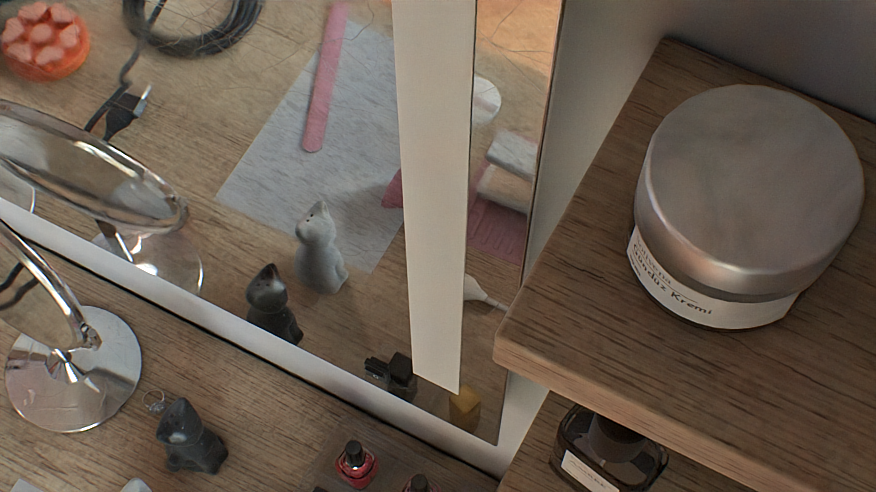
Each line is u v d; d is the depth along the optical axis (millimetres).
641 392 383
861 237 404
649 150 362
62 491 1060
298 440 1078
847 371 385
